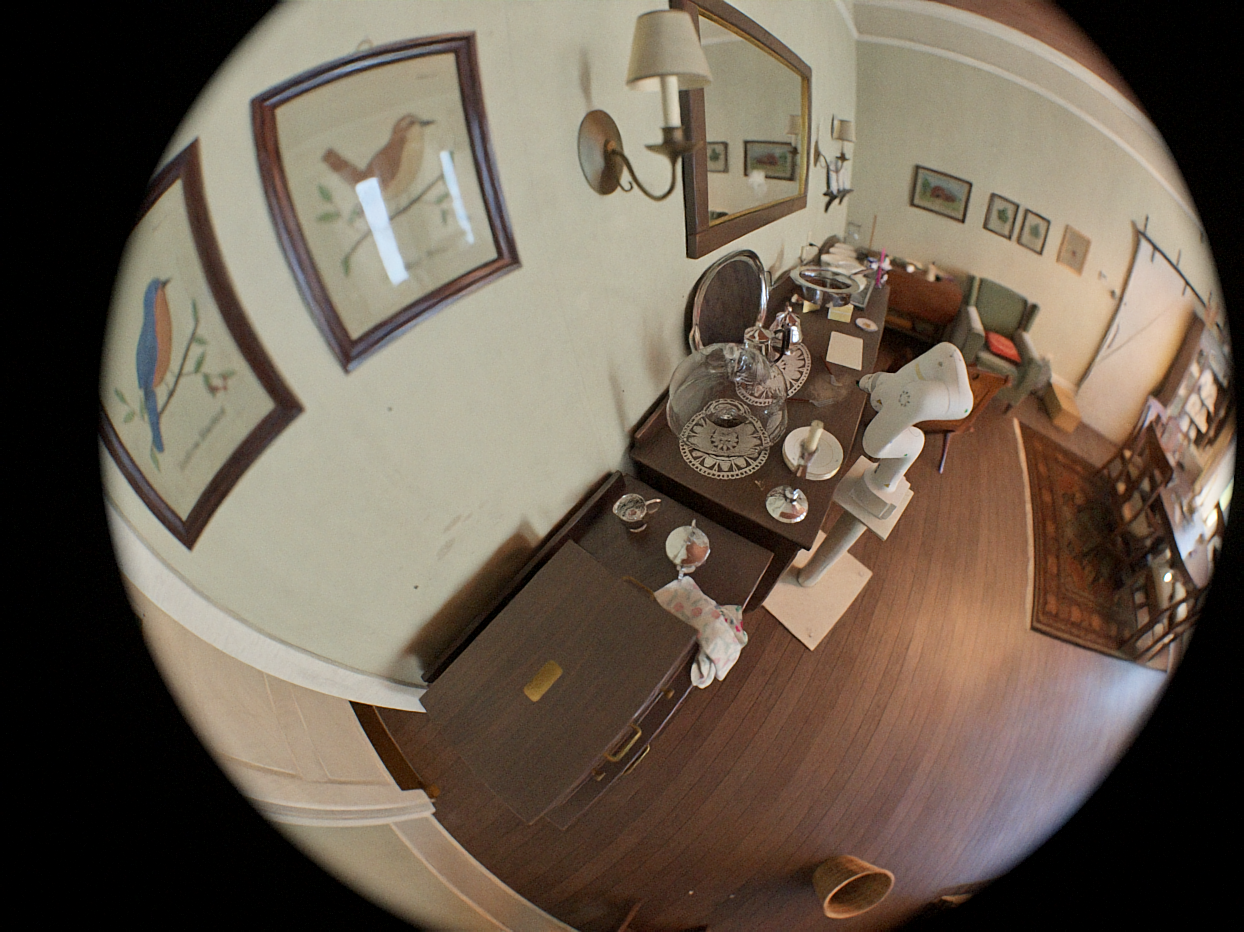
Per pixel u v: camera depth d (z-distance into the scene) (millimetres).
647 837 612
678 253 769
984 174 1508
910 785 574
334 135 148
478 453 514
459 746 312
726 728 978
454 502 498
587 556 589
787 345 1040
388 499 386
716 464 843
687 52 264
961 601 1151
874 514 827
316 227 188
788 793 716
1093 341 1411
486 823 567
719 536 764
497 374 495
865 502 843
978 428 1948
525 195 400
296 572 252
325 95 106
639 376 838
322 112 117
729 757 881
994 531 1364
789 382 1056
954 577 1254
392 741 748
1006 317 1949
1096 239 943
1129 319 919
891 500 776
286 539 240
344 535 326
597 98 395
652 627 489
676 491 905
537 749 332
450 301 364
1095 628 592
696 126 565
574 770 311
